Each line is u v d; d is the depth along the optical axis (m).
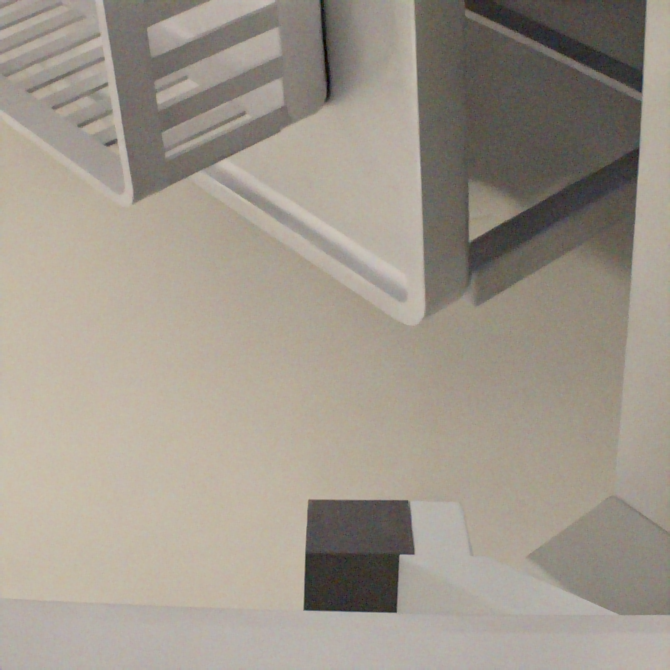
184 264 0.926
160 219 0.964
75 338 0.879
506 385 0.828
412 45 0.629
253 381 0.842
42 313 0.898
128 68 0.629
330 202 0.761
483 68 1.084
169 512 0.769
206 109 0.669
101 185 0.686
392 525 0.142
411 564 0.132
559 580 0.700
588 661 0.093
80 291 0.912
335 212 0.762
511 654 0.094
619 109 1.034
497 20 0.952
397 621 0.099
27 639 0.094
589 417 0.805
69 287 0.916
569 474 0.774
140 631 0.096
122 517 0.768
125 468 0.795
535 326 0.864
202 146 0.678
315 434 0.807
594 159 0.989
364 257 0.757
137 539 0.756
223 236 0.946
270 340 0.868
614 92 1.051
